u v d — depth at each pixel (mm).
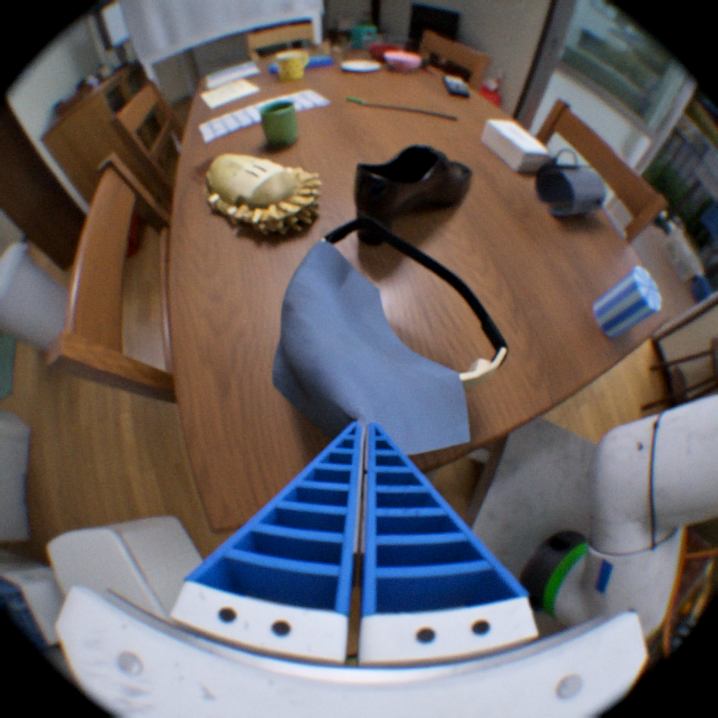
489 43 1095
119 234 313
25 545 609
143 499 849
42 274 872
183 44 706
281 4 677
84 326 219
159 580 510
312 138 454
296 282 233
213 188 367
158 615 408
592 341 324
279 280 345
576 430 954
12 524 542
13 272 619
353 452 115
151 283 1162
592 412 977
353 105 511
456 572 57
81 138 642
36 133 410
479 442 284
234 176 342
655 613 80
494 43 1059
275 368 293
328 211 383
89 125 616
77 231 1071
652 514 133
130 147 497
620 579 137
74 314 205
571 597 201
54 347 177
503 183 422
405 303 335
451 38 1173
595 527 201
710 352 539
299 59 531
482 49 1195
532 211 401
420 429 179
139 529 594
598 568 170
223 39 1386
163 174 651
